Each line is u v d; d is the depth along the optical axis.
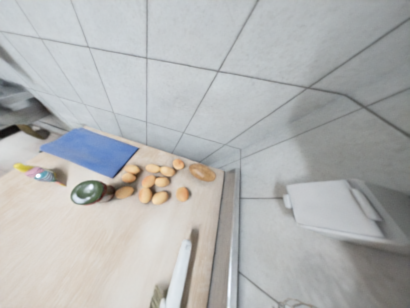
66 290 0.232
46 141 1.435
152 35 0.256
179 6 0.206
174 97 0.376
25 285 0.232
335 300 0.129
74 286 0.236
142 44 0.278
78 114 0.754
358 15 0.157
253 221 0.265
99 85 0.452
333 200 0.138
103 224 0.309
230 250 0.254
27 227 0.292
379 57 0.179
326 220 0.135
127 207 0.341
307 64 0.212
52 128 1.347
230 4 0.185
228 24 0.204
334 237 0.143
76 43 0.335
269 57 0.221
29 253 0.262
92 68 0.392
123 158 0.446
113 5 0.236
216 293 0.232
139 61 0.316
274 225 0.222
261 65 0.235
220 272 0.248
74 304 0.221
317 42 0.187
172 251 0.284
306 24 0.177
